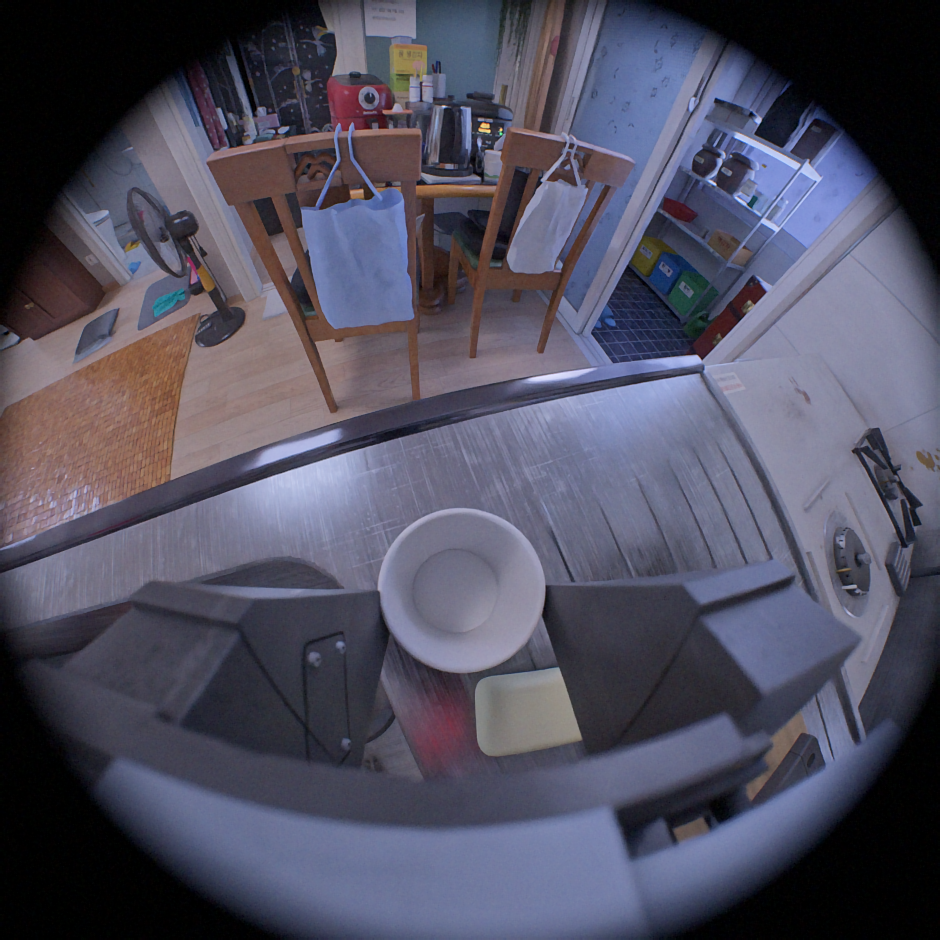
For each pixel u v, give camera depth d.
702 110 0.448
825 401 0.368
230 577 0.151
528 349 1.396
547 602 0.108
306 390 1.159
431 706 0.131
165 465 0.930
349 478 0.175
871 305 0.319
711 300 1.645
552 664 0.147
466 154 0.656
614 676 0.053
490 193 0.755
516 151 0.506
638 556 0.178
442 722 0.128
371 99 0.613
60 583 0.107
